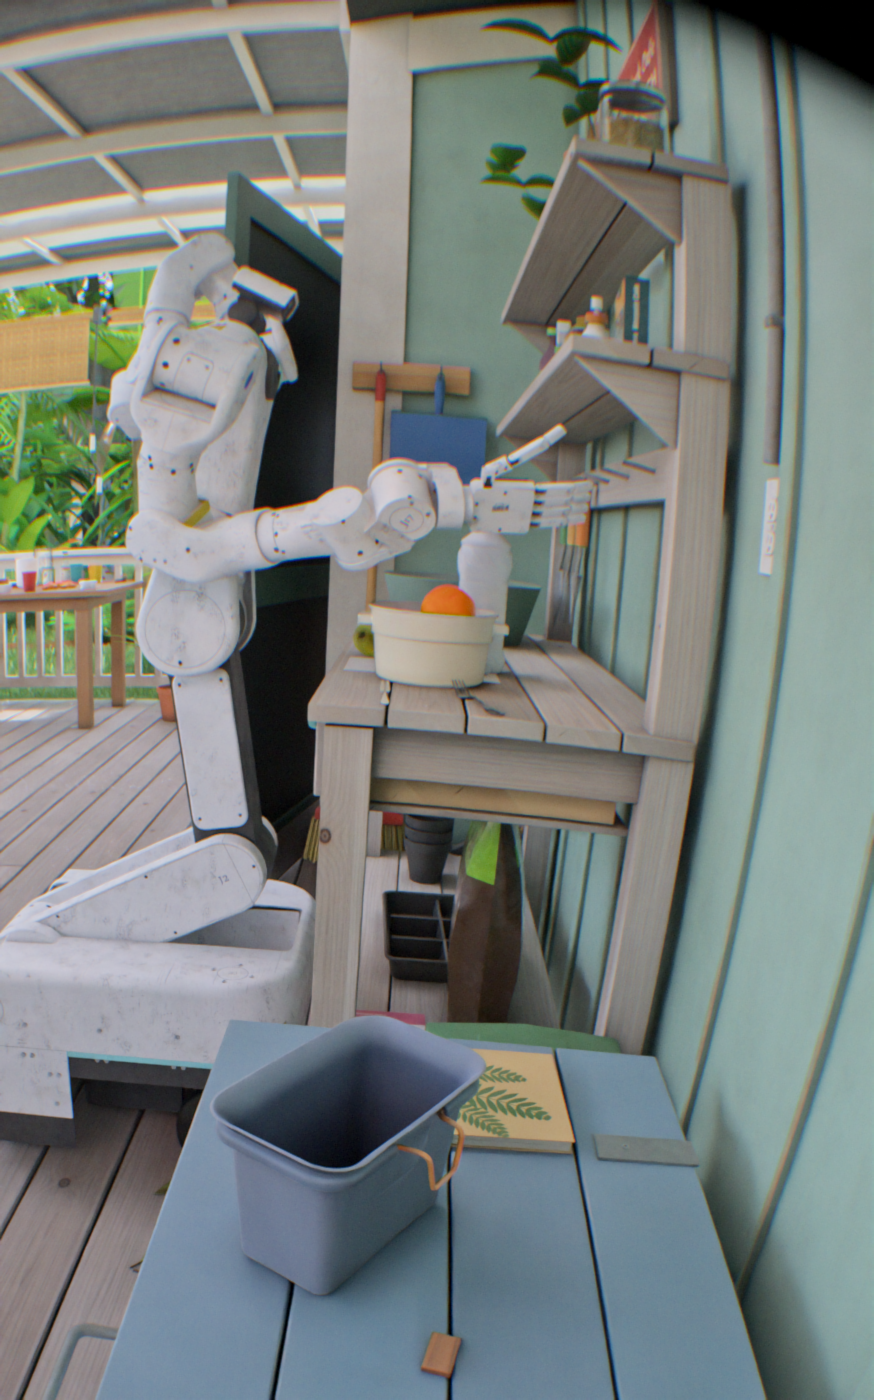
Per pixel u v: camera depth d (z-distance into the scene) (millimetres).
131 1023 1631
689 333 896
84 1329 733
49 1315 1474
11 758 4487
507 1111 972
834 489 732
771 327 768
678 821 1217
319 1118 832
